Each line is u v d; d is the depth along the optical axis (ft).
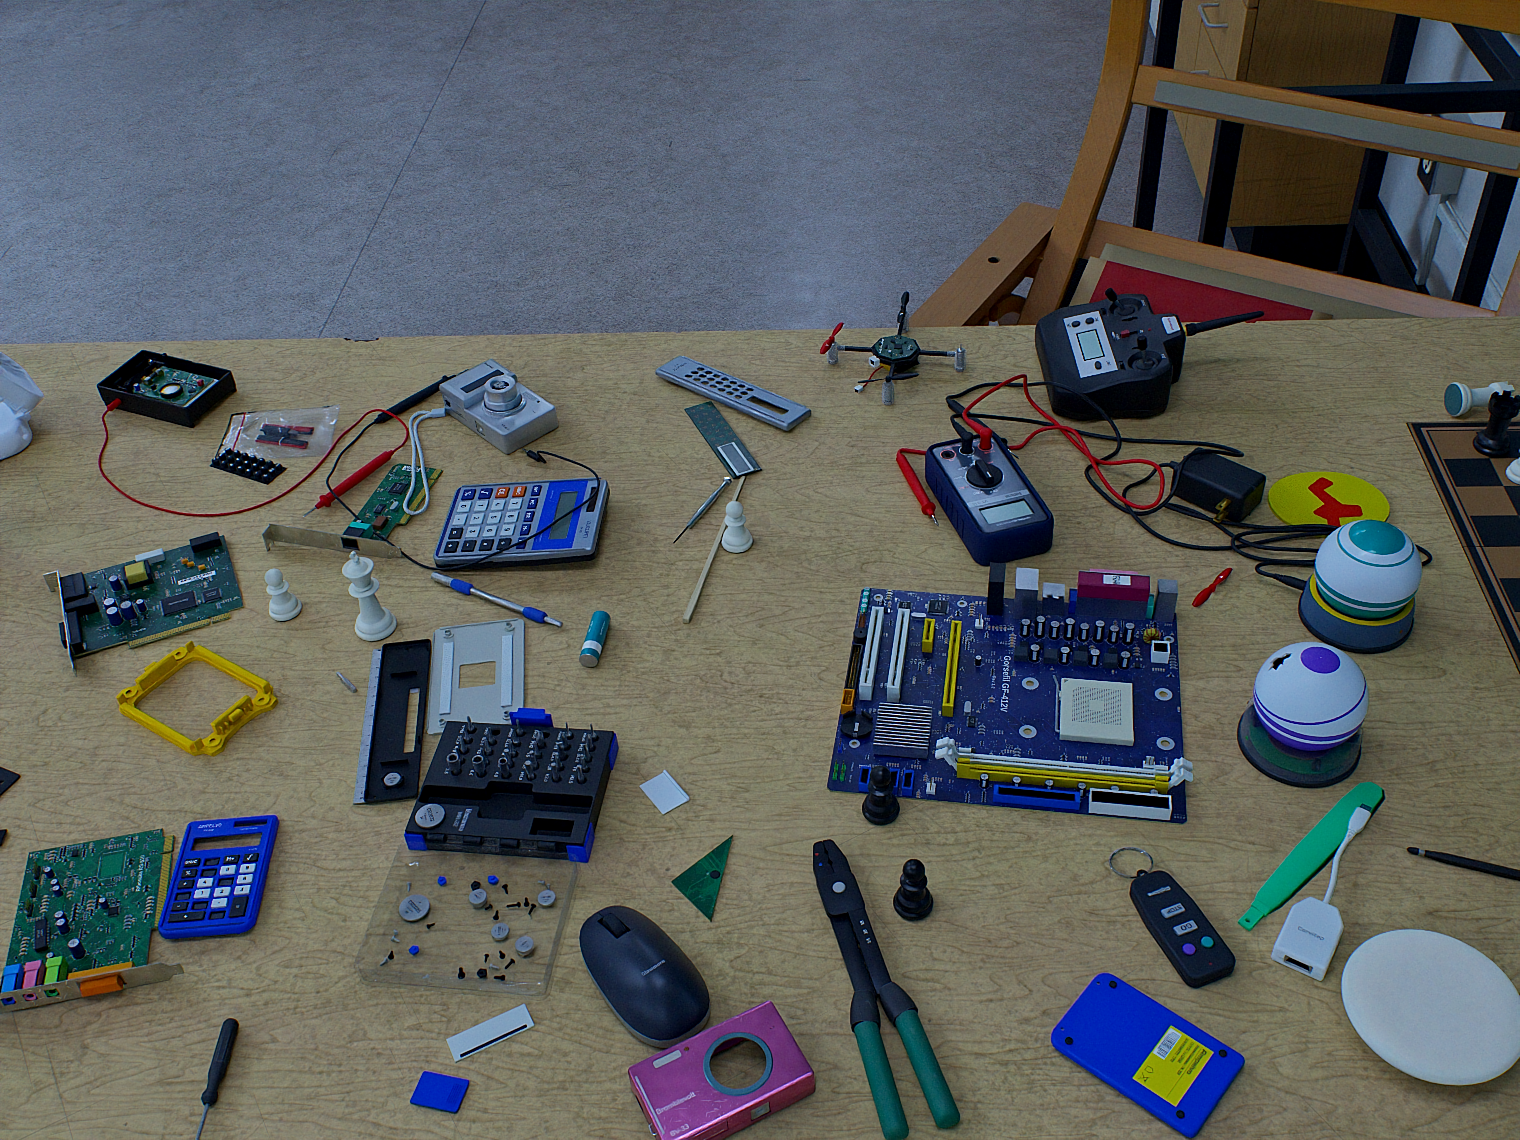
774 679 3.698
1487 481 4.103
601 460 4.406
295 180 11.162
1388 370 4.527
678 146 11.236
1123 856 3.243
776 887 3.232
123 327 9.723
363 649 3.859
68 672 3.855
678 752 3.536
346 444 4.536
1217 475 4.042
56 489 4.446
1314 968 2.972
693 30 12.876
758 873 3.262
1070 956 3.064
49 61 13.145
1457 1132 2.742
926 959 3.077
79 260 10.425
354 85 12.401
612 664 3.768
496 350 4.881
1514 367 4.504
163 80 12.695
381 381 4.782
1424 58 8.282
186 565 4.128
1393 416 4.356
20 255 10.526
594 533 4.037
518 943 3.131
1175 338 4.411
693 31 12.860
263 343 4.990
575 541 4.020
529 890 3.262
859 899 3.159
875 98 11.671
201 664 3.850
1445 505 4.038
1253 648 3.688
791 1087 2.810
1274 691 3.286
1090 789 3.332
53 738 3.682
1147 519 4.073
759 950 3.115
